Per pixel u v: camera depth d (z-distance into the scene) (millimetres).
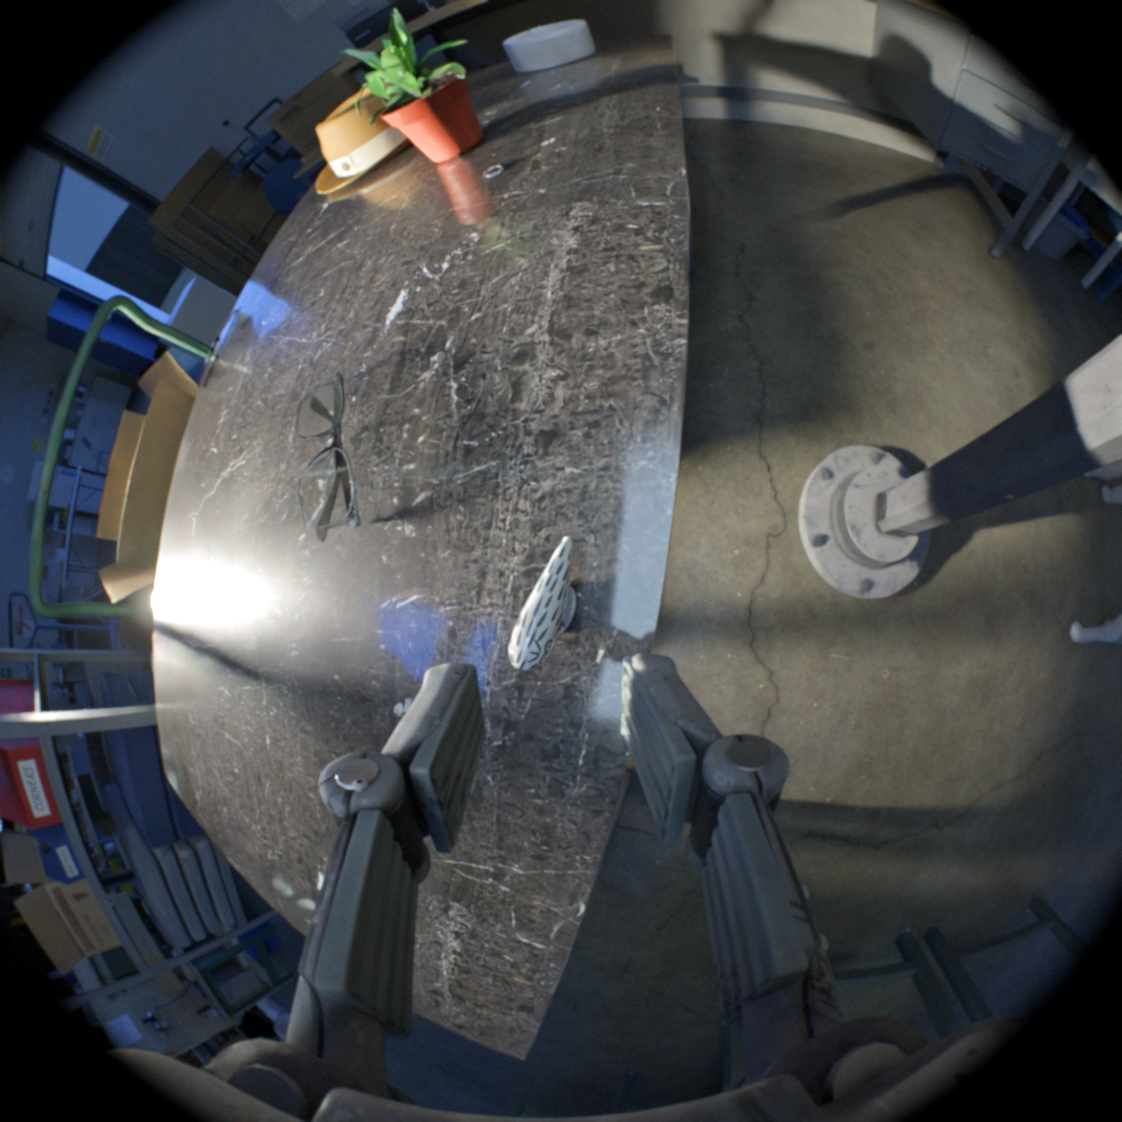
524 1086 681
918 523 499
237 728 285
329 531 256
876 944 491
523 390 217
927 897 473
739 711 783
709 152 951
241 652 287
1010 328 540
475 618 210
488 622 207
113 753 483
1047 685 448
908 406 703
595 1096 577
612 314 206
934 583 651
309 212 407
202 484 357
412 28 338
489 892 188
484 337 232
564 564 172
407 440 241
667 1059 578
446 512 224
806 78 543
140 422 790
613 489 194
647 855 793
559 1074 667
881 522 610
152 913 750
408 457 239
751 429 844
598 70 262
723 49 557
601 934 785
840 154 762
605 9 470
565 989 773
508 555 208
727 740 58
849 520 656
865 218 741
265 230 1362
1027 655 501
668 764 59
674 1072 542
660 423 190
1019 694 495
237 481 319
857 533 648
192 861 519
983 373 602
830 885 614
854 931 539
